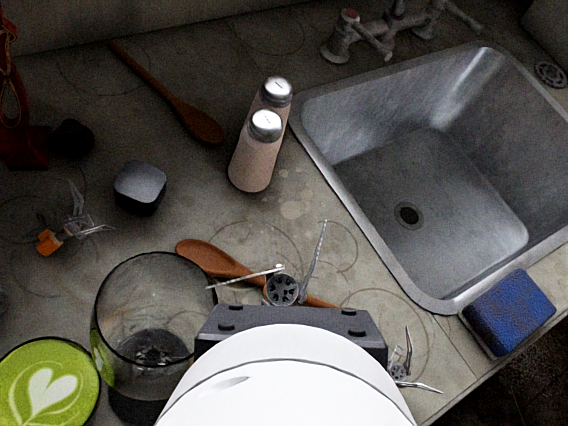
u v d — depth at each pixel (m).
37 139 0.573
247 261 0.574
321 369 0.110
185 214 0.584
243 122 0.677
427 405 0.545
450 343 0.591
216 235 0.581
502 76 0.938
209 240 0.575
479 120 1.009
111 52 0.677
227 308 0.192
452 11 0.819
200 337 0.159
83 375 0.389
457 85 0.988
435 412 0.544
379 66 0.813
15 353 0.384
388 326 0.581
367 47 0.829
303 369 0.109
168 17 0.710
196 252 0.554
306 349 0.121
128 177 0.543
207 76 0.702
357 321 0.181
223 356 0.125
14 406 0.366
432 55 0.861
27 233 0.523
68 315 0.493
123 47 0.687
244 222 0.599
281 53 0.766
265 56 0.753
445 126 1.076
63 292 0.503
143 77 0.661
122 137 0.614
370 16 0.875
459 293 0.663
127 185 0.538
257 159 0.566
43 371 0.383
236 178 0.604
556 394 1.643
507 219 1.003
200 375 0.120
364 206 0.923
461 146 1.065
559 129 0.884
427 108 1.000
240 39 0.757
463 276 0.903
